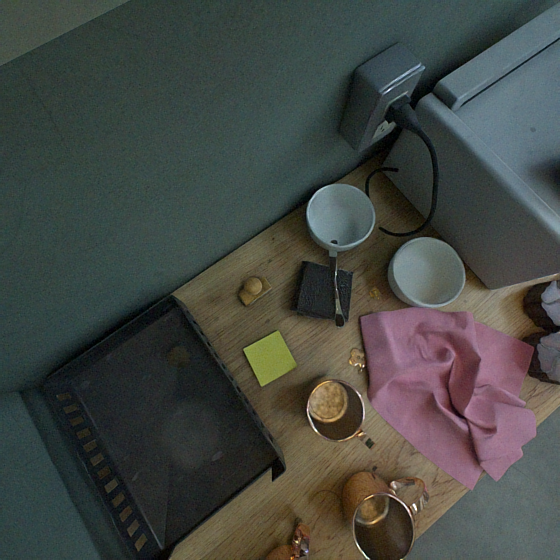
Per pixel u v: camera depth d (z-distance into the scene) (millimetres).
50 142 218
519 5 508
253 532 507
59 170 240
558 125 492
